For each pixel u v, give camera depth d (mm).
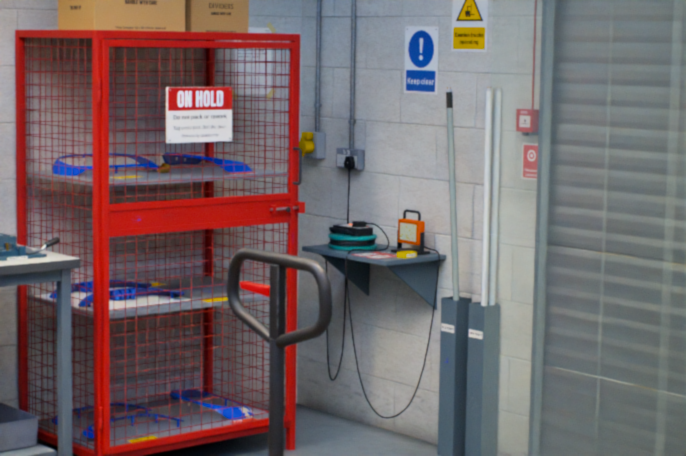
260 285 3350
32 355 6163
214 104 5852
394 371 6610
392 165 6532
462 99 6183
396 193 6524
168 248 6587
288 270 6192
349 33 6689
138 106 6413
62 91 6128
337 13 6742
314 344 7021
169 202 5766
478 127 6124
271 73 6263
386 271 6607
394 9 6457
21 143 6017
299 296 7083
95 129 5563
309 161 6960
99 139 5566
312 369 7045
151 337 6576
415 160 6420
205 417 6300
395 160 6515
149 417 6283
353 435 6578
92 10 5702
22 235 6062
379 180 6602
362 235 6392
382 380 6674
